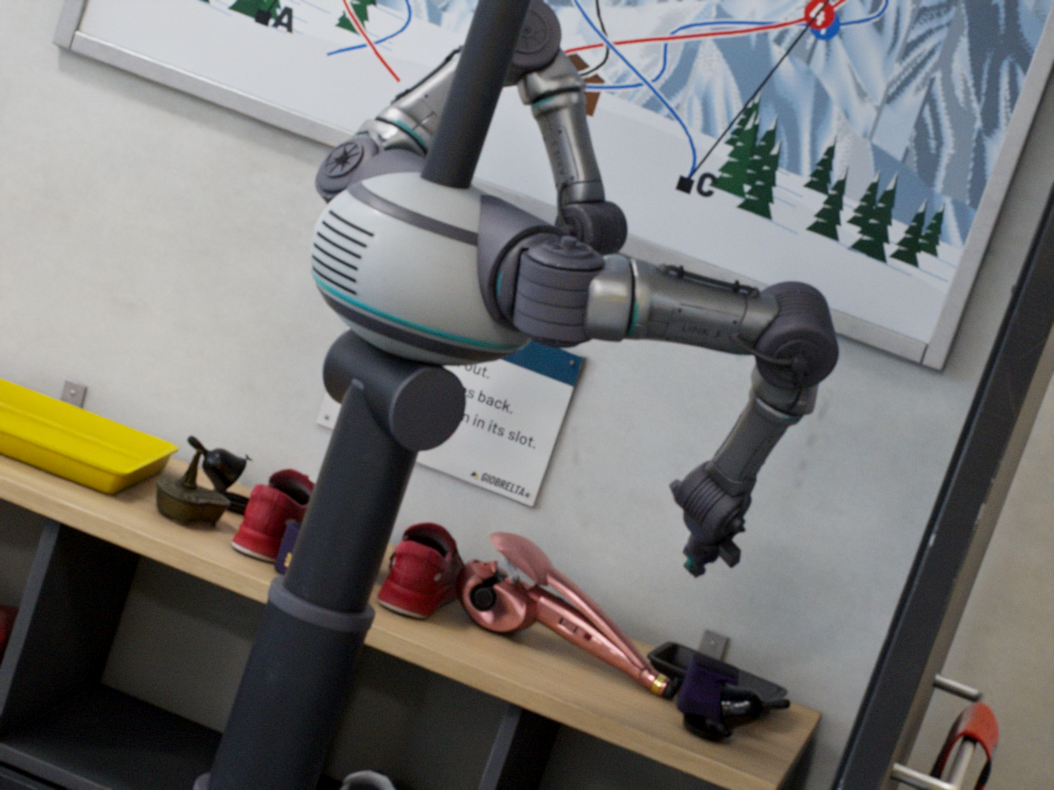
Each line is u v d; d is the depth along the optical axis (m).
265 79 3.713
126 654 3.821
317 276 2.987
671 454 3.660
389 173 3.071
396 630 3.352
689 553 3.178
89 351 3.819
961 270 3.533
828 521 3.624
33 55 3.792
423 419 3.000
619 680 3.463
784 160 3.576
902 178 3.547
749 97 3.578
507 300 2.904
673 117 3.601
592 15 3.610
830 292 3.581
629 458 3.672
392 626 3.363
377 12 3.671
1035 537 3.569
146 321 3.797
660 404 3.656
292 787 3.086
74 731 3.619
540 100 3.220
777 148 3.577
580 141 3.213
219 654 3.792
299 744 3.073
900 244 3.556
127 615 3.815
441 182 2.976
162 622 3.805
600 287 2.855
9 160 3.815
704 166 3.599
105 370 3.817
